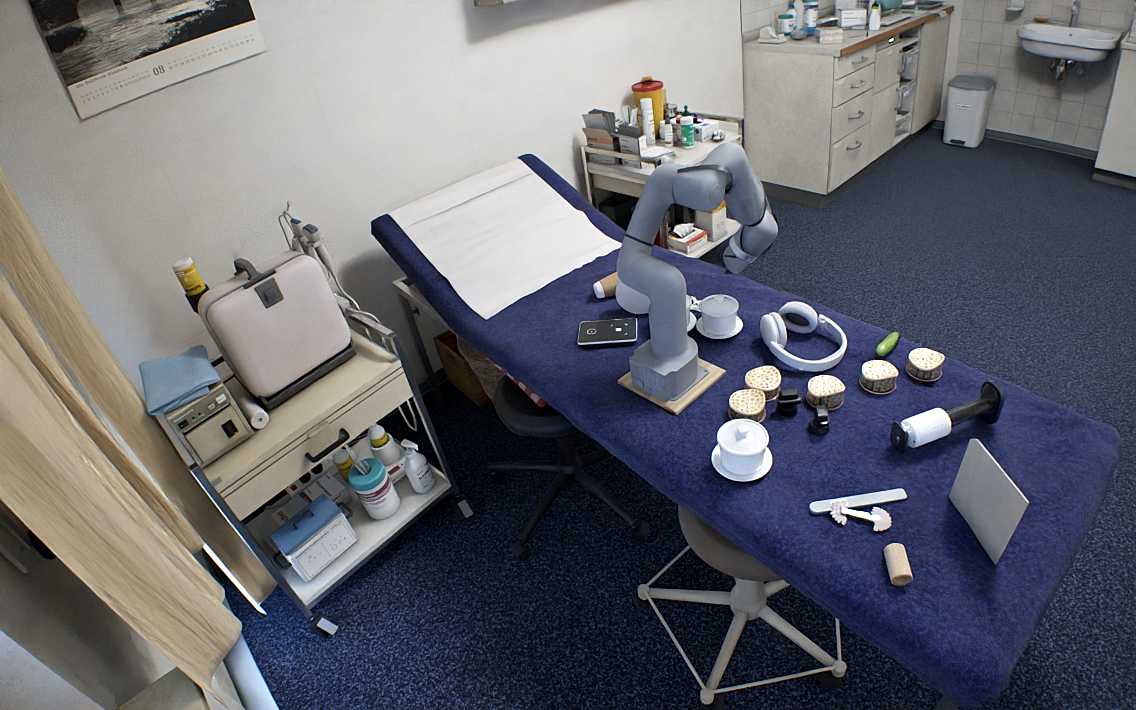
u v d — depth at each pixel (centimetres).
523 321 167.8
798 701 134.3
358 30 183.1
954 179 340.0
